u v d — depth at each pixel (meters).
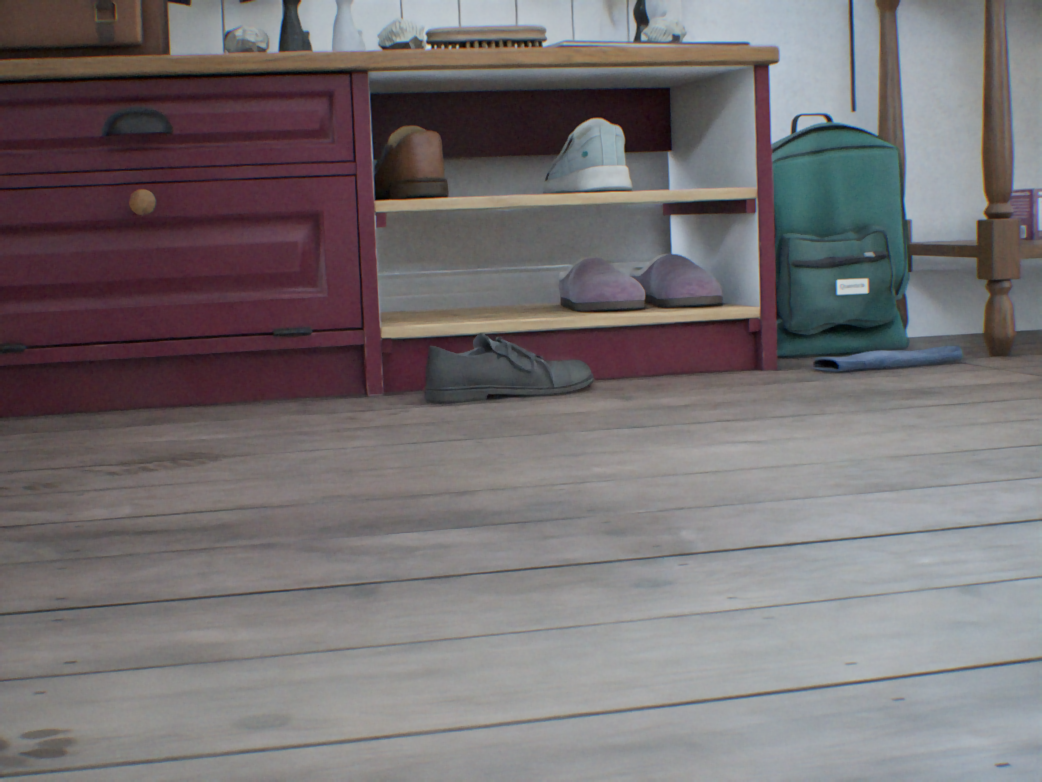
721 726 0.718
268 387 2.121
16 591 1.039
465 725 0.733
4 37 1.997
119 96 2.011
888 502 1.234
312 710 0.763
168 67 1.999
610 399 1.987
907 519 1.165
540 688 0.786
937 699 0.742
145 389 2.083
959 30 2.703
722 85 2.329
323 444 1.682
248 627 0.928
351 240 2.100
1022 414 1.703
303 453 1.624
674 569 1.037
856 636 0.856
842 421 1.705
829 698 0.752
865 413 1.762
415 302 2.512
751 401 1.909
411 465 1.518
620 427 1.725
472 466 1.496
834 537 1.113
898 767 0.655
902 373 2.156
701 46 2.163
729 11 2.602
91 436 1.822
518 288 2.552
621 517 1.218
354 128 2.086
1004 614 0.887
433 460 1.544
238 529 1.230
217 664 0.850
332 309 2.104
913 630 0.863
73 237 2.024
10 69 1.954
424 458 1.559
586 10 2.531
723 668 0.808
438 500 1.324
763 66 2.208
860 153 2.440
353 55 2.053
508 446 1.618
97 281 2.032
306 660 0.852
